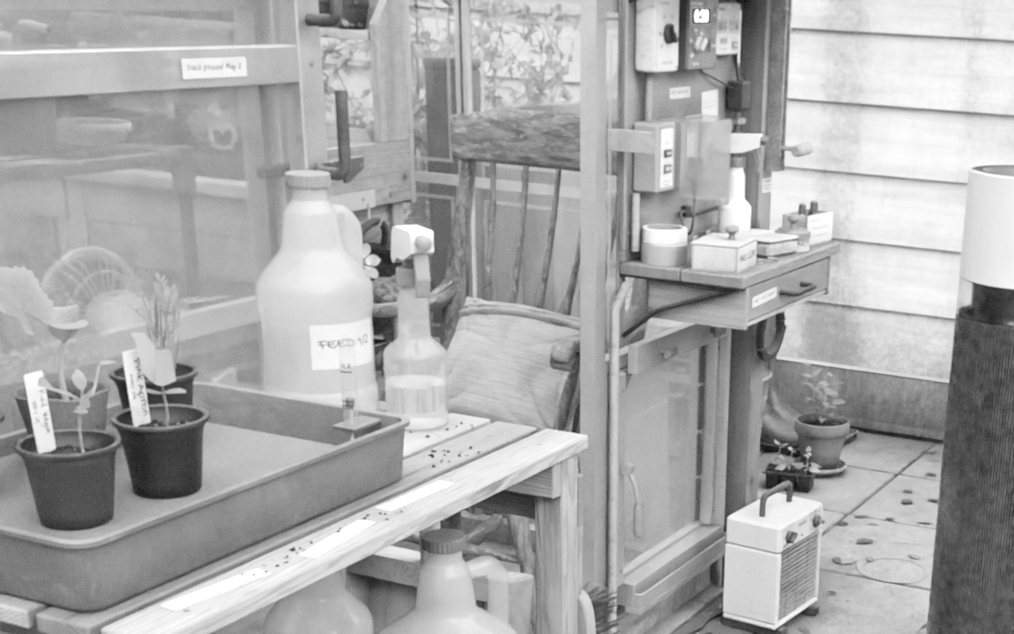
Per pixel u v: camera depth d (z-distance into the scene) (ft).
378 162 10.686
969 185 9.035
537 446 5.438
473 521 11.964
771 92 10.046
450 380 10.204
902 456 14.651
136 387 4.232
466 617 6.295
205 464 4.542
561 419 9.576
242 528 4.318
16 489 4.258
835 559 11.892
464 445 5.411
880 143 14.332
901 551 12.163
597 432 9.231
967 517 9.544
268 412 5.166
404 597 6.397
